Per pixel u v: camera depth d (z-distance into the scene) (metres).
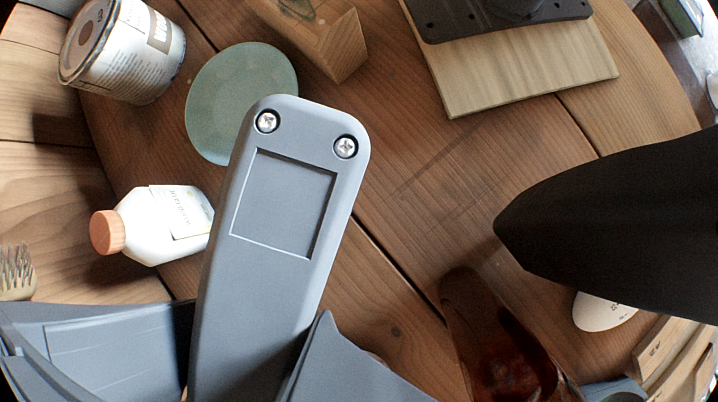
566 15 0.219
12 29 0.120
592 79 0.229
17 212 0.146
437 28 0.236
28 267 0.104
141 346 0.059
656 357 0.213
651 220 0.055
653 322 0.232
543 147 0.248
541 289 0.252
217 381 0.071
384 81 0.262
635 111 0.231
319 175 0.077
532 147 0.249
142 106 0.294
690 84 0.939
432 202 0.261
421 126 0.260
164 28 0.244
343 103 0.267
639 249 0.065
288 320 0.075
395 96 0.262
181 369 0.075
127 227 0.175
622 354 0.238
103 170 0.312
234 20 0.277
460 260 0.260
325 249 0.077
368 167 0.267
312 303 0.077
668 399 0.218
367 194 0.267
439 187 0.260
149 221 0.192
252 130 0.073
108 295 0.218
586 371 0.245
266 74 0.270
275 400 0.074
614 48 0.230
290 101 0.076
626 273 0.078
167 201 0.221
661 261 0.056
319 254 0.076
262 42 0.274
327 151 0.077
